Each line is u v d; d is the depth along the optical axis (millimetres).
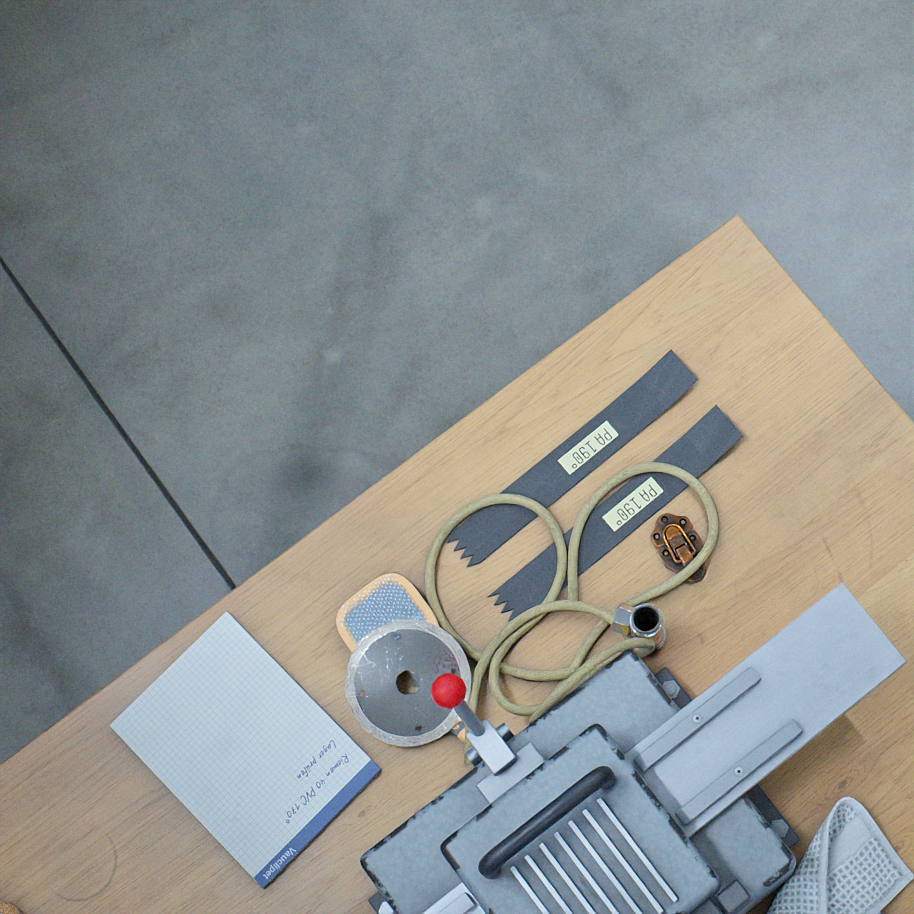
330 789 2065
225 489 3049
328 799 2062
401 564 2141
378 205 3182
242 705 2090
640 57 3254
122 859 2052
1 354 3112
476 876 1877
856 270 3147
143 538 3027
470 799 1968
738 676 1983
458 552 2145
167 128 3222
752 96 3234
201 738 2080
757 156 3204
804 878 2017
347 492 3047
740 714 1980
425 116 3226
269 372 3102
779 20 3273
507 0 3285
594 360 2207
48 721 2947
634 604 2119
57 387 3096
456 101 3233
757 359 2206
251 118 3226
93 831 2060
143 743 2079
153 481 3052
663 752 1962
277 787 2065
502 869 1879
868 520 2154
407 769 2079
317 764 2072
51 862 2051
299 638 2118
